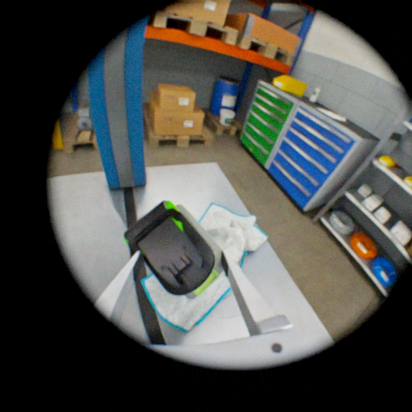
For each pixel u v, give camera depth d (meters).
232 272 0.159
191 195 0.435
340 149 1.291
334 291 1.208
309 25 1.822
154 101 1.916
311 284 1.213
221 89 2.624
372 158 1.199
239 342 0.076
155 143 1.931
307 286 1.193
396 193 1.432
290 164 1.785
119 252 0.280
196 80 2.737
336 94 1.802
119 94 0.255
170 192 0.423
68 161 1.403
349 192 1.411
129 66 0.237
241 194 1.770
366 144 1.286
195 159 2.010
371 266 1.318
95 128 0.273
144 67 2.237
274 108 1.870
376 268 1.270
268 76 2.560
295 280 1.209
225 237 0.315
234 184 1.863
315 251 1.469
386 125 1.431
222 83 2.584
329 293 1.186
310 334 0.258
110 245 0.283
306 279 1.237
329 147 1.398
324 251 1.496
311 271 1.302
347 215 1.791
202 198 0.438
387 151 1.431
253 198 1.776
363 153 1.398
